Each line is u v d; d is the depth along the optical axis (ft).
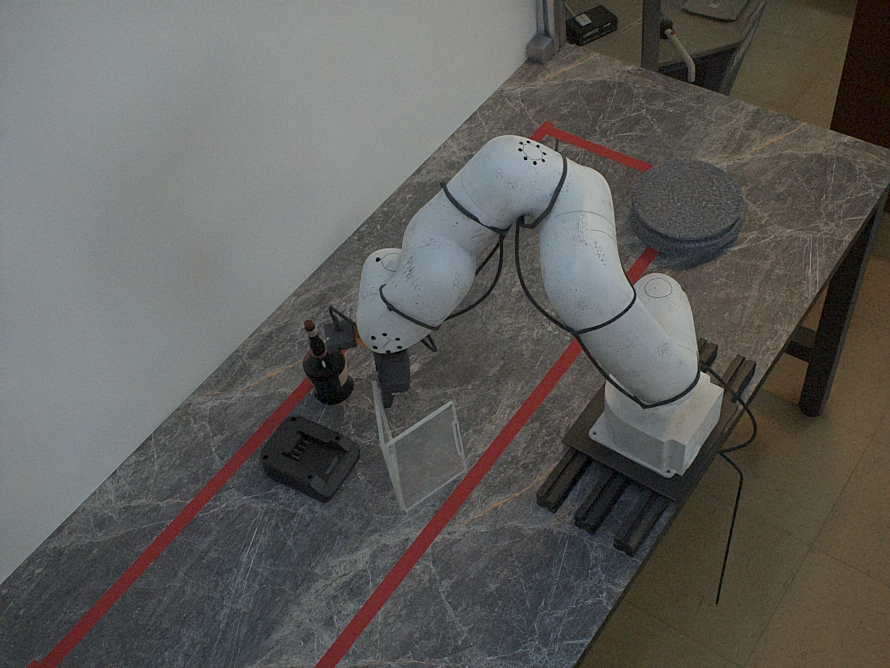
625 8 8.631
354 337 4.142
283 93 4.893
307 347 5.363
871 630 6.552
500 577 4.451
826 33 10.267
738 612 6.718
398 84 5.615
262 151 4.939
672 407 4.424
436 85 5.920
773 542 6.992
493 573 4.466
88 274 4.364
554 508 4.582
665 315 3.899
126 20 3.992
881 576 6.763
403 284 3.647
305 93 5.021
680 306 3.948
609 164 5.962
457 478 4.779
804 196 5.639
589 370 5.076
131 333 4.720
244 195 4.963
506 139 3.474
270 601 4.499
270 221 5.203
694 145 5.983
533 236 5.675
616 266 3.407
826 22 10.373
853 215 5.514
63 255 4.213
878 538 6.928
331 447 4.855
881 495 7.119
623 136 6.096
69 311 4.362
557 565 4.456
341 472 4.785
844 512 7.071
